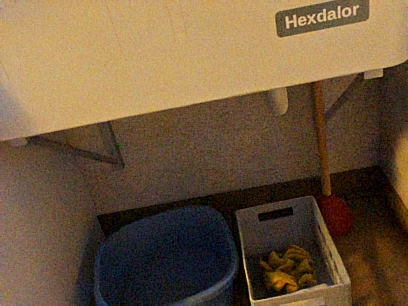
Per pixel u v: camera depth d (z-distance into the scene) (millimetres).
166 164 1323
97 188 1355
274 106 947
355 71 659
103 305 1001
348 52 642
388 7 610
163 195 1376
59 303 1026
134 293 1196
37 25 600
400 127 1109
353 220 1270
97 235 1347
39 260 972
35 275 943
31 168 1012
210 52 633
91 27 605
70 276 1110
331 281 1096
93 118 681
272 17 610
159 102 671
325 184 1217
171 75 649
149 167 1326
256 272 1173
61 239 1098
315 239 1207
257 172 1347
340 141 1305
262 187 1365
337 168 1351
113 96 662
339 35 628
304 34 625
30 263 932
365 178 1360
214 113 1247
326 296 894
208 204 1387
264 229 1179
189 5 596
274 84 664
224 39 623
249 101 1233
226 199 1380
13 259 871
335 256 977
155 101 670
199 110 1241
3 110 666
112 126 1256
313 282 1077
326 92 1228
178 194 1377
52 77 642
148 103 671
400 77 1049
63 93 656
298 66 650
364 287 1077
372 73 706
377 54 646
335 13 610
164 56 633
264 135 1287
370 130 1291
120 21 603
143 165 1321
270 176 1356
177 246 1292
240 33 620
